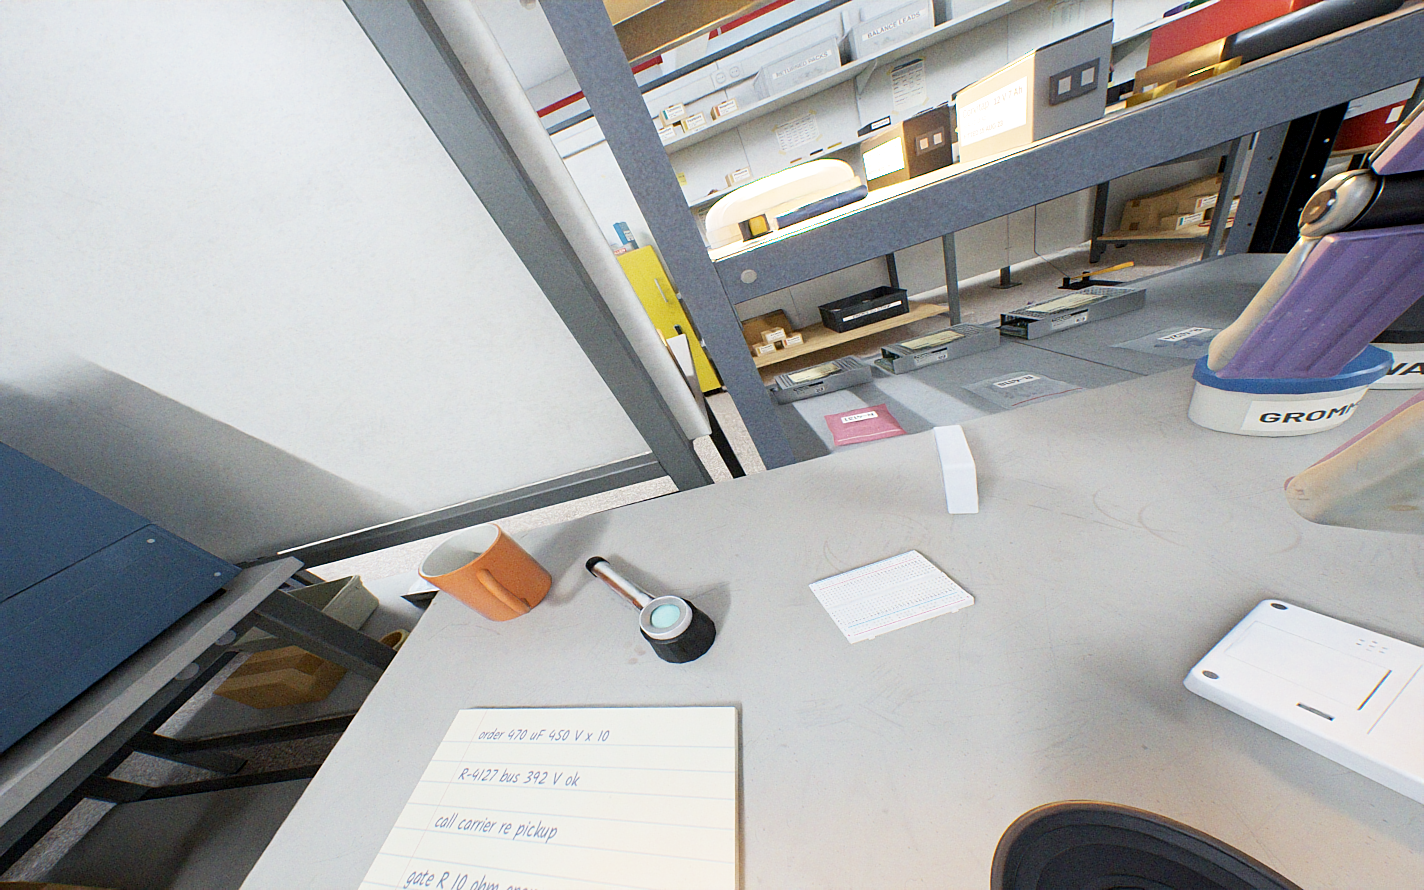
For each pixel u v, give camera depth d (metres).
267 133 0.333
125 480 0.560
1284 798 0.160
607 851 0.210
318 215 0.369
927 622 0.265
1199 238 2.069
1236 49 0.471
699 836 0.203
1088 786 0.179
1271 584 0.223
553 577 0.435
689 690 0.277
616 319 0.429
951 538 0.316
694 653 0.293
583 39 0.341
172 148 0.338
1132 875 0.108
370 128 0.332
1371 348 0.274
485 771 0.268
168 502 0.586
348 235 0.379
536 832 0.227
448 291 0.410
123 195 0.358
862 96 2.172
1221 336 0.091
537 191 0.353
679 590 0.360
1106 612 0.237
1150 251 2.512
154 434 0.514
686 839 0.204
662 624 0.294
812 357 2.800
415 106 0.297
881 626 0.265
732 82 2.113
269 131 0.332
